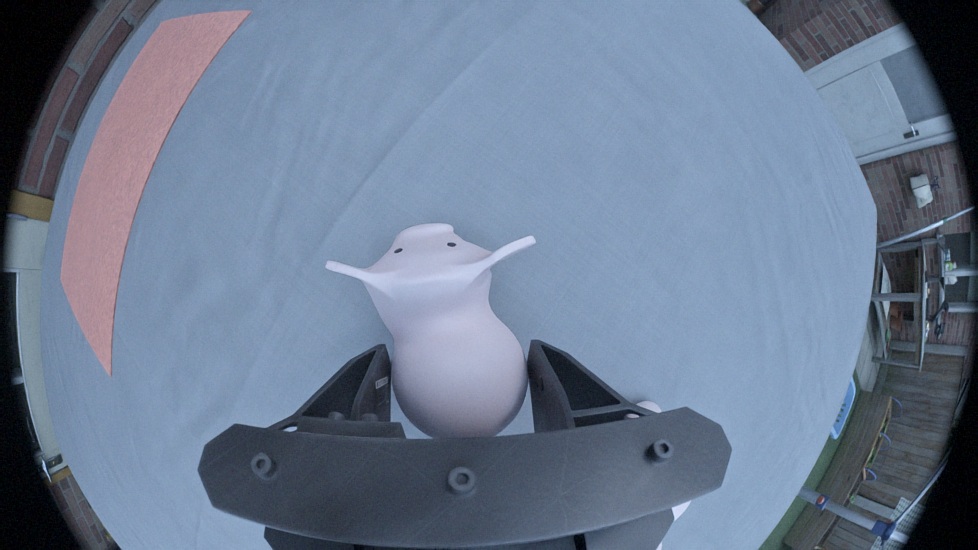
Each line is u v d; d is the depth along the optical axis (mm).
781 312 210
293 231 169
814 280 218
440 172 179
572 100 189
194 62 153
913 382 864
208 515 153
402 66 177
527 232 185
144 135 147
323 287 171
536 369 118
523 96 186
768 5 1203
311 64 170
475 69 182
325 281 172
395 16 176
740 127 208
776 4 1063
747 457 206
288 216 169
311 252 171
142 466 142
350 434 58
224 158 163
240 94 163
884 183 896
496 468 52
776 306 209
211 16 152
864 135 894
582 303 188
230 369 163
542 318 185
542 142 186
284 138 168
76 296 129
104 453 127
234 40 160
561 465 52
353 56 173
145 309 152
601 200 190
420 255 110
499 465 52
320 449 51
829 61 771
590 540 64
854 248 236
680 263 196
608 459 53
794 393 214
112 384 141
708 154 202
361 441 54
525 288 184
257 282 166
